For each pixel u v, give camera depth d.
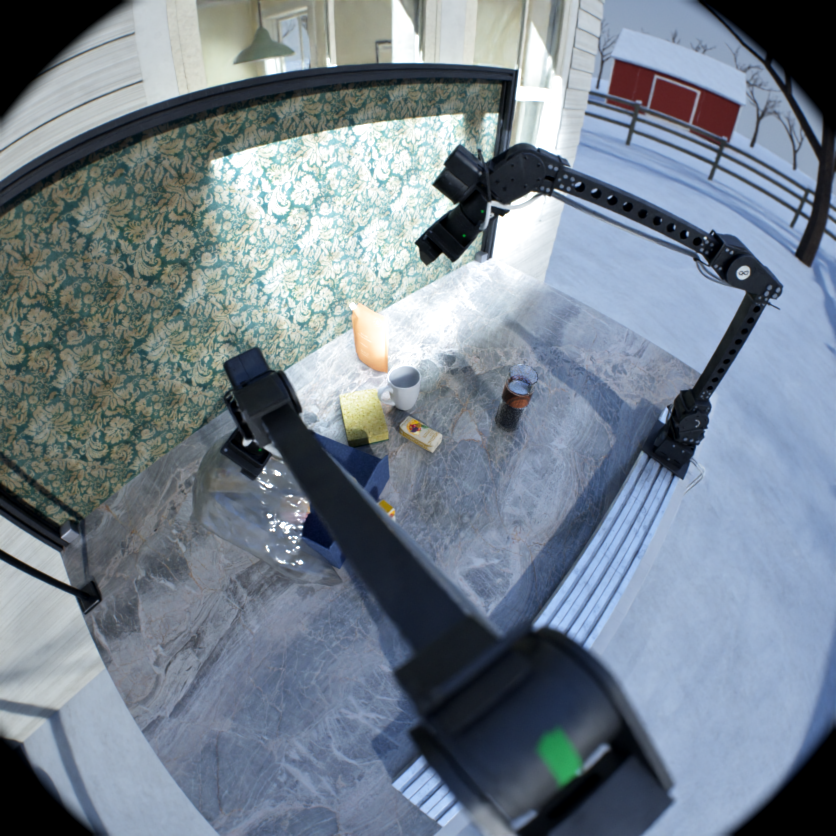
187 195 0.583
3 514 0.535
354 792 0.487
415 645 0.168
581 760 0.112
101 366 0.639
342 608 0.696
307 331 1.060
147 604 0.665
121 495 0.817
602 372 1.108
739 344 0.579
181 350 0.779
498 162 0.492
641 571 0.738
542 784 0.104
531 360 1.127
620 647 1.333
